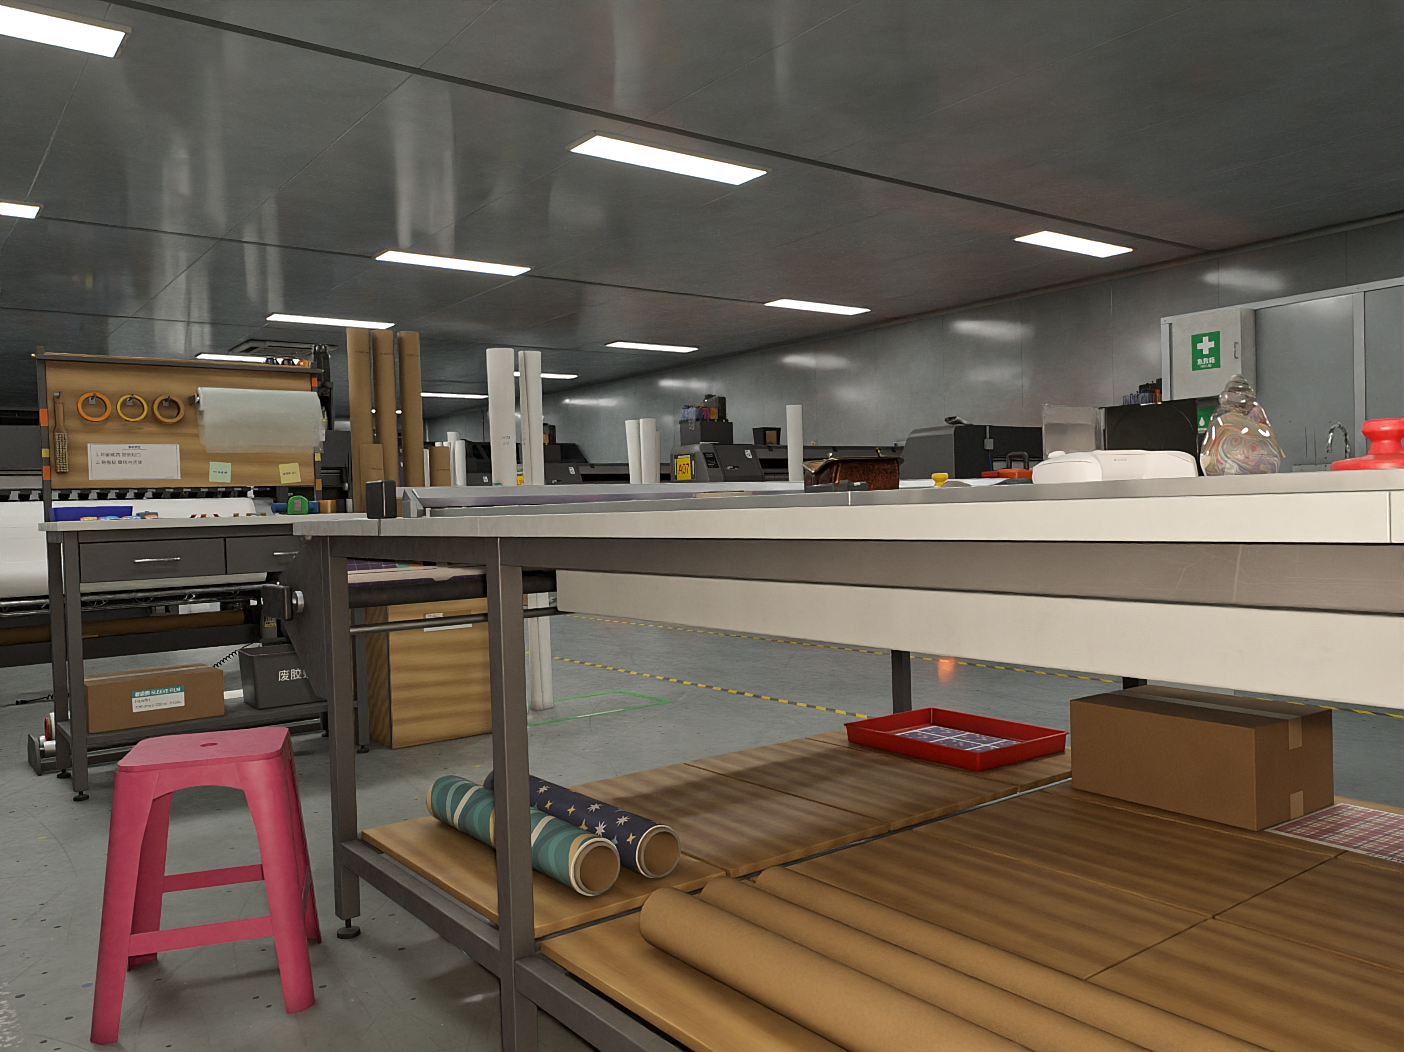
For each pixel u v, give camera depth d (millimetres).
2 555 5243
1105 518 770
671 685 5353
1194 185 7005
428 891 1949
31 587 5191
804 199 7016
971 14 4424
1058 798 2354
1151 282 9420
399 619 4106
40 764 3863
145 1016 1948
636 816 1989
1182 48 4840
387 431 4456
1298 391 5727
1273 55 4957
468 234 7630
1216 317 5887
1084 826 2151
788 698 4894
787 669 5752
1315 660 780
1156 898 1760
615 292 9821
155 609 8053
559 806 2135
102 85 4878
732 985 1439
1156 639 876
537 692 4808
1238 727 2108
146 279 8748
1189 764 2196
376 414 4462
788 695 4971
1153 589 788
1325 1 4430
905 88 5188
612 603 1531
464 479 11928
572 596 1620
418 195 6668
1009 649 991
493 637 1647
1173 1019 1177
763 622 1268
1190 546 764
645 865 1970
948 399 11247
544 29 4433
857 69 4942
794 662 5998
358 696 4031
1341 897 1744
